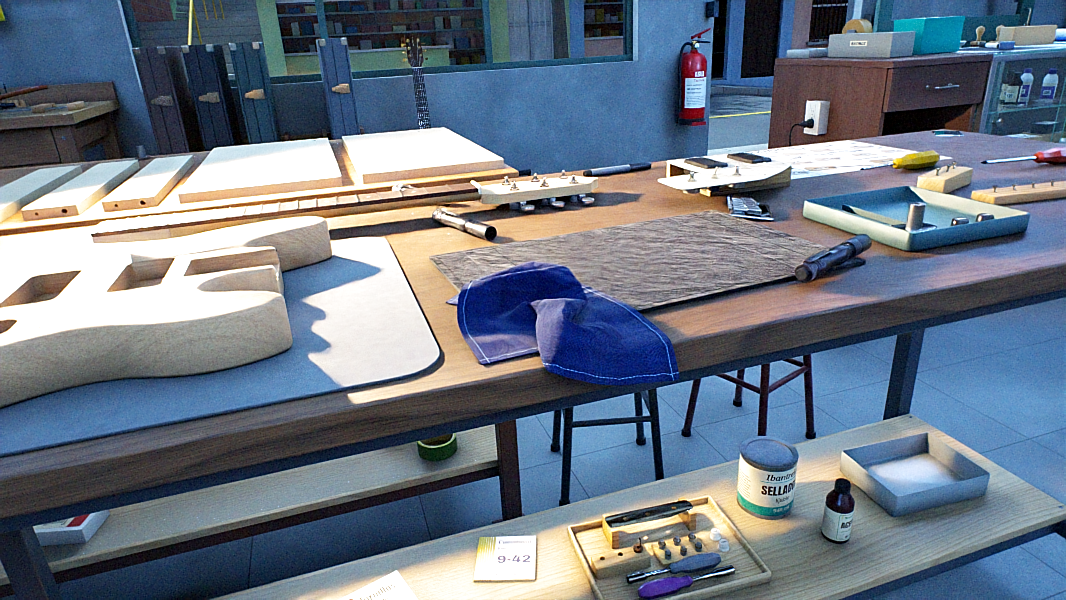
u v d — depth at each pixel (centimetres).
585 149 380.2
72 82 292.0
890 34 225.9
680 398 208.6
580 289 57.3
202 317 49.0
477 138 358.0
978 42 283.6
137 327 48.3
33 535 106.5
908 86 218.0
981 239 71.9
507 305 57.7
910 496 126.4
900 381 157.8
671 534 125.3
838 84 235.9
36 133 240.1
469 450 155.0
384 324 57.5
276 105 321.1
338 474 148.8
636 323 55.4
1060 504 128.7
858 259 66.9
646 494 137.3
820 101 242.9
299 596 116.2
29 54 283.8
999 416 191.0
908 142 130.3
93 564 129.1
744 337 54.5
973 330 243.6
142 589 144.7
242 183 113.7
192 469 43.2
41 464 40.6
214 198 110.4
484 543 125.4
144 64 262.4
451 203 93.2
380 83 332.9
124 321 48.9
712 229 79.4
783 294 60.4
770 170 95.9
